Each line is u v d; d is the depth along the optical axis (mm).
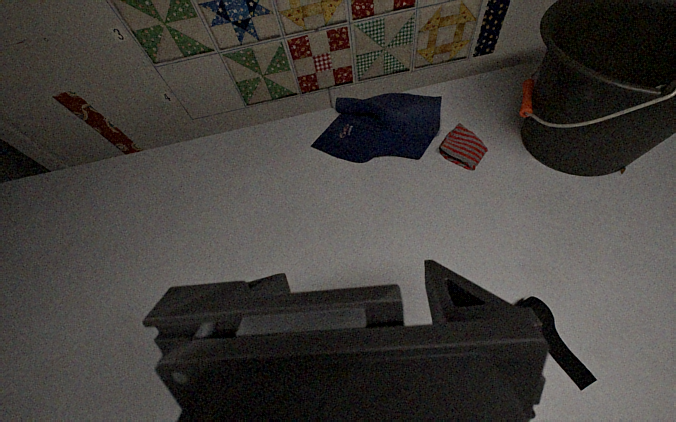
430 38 824
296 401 69
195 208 691
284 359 78
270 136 786
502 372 71
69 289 621
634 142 491
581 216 558
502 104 736
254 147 772
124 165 802
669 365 425
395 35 802
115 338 553
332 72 863
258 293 117
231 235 639
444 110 751
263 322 92
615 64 608
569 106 498
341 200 649
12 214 760
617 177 590
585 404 414
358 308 91
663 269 492
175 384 85
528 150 653
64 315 591
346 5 723
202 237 646
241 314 94
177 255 630
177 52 750
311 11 720
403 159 686
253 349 80
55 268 654
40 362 548
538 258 528
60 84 772
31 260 674
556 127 545
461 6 766
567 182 599
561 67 479
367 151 674
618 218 547
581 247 528
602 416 405
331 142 739
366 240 590
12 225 740
